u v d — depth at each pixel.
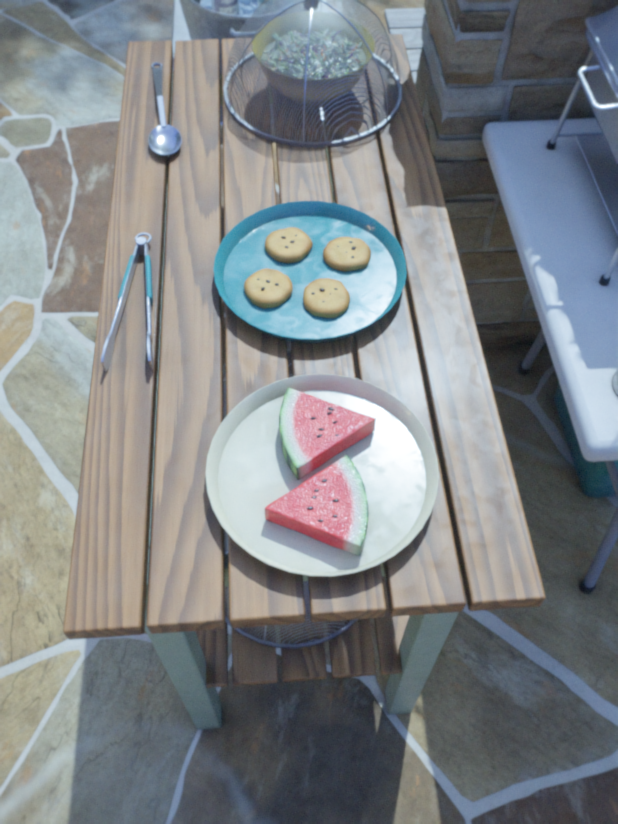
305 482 0.928
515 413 2.006
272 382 1.057
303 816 1.470
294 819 1.467
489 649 1.656
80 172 2.529
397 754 1.534
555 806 1.486
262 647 1.351
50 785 1.495
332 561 0.903
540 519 1.833
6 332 2.139
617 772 1.521
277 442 0.995
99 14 3.078
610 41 1.172
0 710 1.572
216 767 1.517
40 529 1.802
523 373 2.071
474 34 1.373
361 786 1.500
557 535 1.809
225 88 1.433
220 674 1.323
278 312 1.122
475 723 1.569
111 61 2.893
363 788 1.498
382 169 1.320
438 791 1.497
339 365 1.076
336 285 1.138
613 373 1.150
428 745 1.544
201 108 1.409
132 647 1.648
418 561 0.911
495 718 1.575
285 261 1.174
